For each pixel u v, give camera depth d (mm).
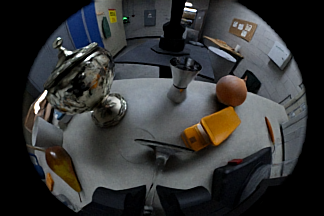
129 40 2928
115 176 103
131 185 98
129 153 125
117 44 1738
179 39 276
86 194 63
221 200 58
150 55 321
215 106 175
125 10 1188
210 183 102
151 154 128
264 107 197
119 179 101
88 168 99
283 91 405
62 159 63
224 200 56
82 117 146
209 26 1800
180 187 101
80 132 130
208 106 174
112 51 1651
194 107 171
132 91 182
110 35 1120
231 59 778
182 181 107
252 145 133
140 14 1627
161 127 149
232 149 132
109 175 102
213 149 133
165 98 177
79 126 136
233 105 144
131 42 2680
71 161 94
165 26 220
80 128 134
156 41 447
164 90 186
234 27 799
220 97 156
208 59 347
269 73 620
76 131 129
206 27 2024
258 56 711
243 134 147
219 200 60
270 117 178
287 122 108
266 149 95
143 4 1034
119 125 146
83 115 148
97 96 71
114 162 115
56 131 96
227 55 832
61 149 76
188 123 155
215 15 1041
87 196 60
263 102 209
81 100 55
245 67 1216
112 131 140
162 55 323
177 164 122
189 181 107
